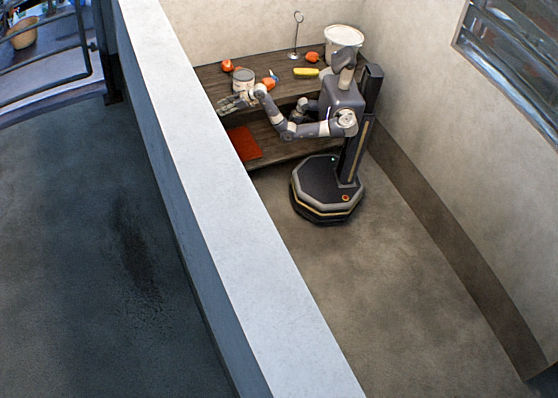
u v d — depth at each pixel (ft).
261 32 9.198
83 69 9.079
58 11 11.071
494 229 8.031
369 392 7.821
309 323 2.610
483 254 8.532
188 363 5.526
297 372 2.415
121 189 7.167
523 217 7.190
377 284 9.290
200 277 4.078
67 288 5.960
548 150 6.206
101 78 8.903
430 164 9.415
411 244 10.003
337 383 2.391
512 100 6.650
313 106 8.818
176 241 5.840
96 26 7.030
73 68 9.096
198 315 5.964
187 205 3.281
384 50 9.615
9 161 7.330
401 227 10.278
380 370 8.110
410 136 9.792
